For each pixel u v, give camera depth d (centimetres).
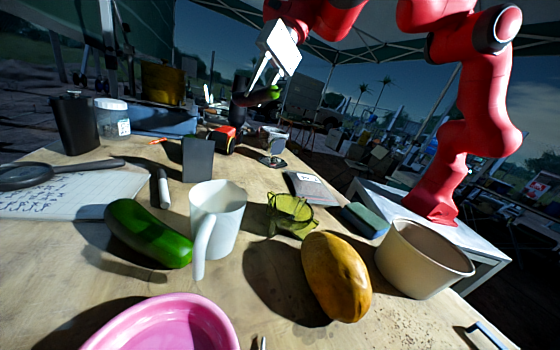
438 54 48.1
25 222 19.8
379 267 28.3
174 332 14.5
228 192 25.5
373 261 30.2
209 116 139.0
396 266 25.4
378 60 256.5
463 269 23.3
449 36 43.5
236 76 68.1
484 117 47.7
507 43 37.0
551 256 179.6
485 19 35.8
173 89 59.4
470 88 48.3
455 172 56.7
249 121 604.5
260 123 626.0
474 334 21.8
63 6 46.4
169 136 57.4
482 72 44.9
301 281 23.3
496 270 54.0
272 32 36.9
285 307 19.7
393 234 26.9
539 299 144.6
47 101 258.1
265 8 39.2
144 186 32.4
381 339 18.9
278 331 17.3
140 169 37.0
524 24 130.8
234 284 20.6
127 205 21.4
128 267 18.9
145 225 19.6
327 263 19.6
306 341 17.1
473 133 50.2
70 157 34.0
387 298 24.0
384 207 62.8
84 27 55.6
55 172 27.3
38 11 38.5
